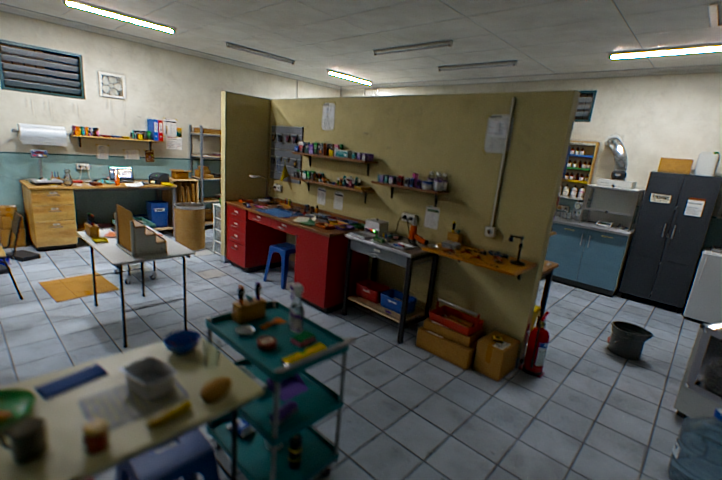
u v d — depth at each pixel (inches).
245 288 172.30
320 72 288.96
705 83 184.97
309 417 70.22
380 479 79.09
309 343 72.18
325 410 70.80
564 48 175.66
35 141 205.60
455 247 124.60
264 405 72.32
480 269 130.69
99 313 137.87
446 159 134.82
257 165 204.68
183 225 213.55
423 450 87.79
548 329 157.61
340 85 343.50
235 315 77.61
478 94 124.23
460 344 124.62
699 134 188.49
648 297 195.55
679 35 146.47
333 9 151.52
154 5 166.13
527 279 120.16
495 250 126.26
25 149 203.42
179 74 249.59
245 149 197.54
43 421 43.47
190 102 258.43
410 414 99.41
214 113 271.83
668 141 196.83
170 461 57.87
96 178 229.40
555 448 92.02
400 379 114.21
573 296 200.03
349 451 85.62
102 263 187.52
